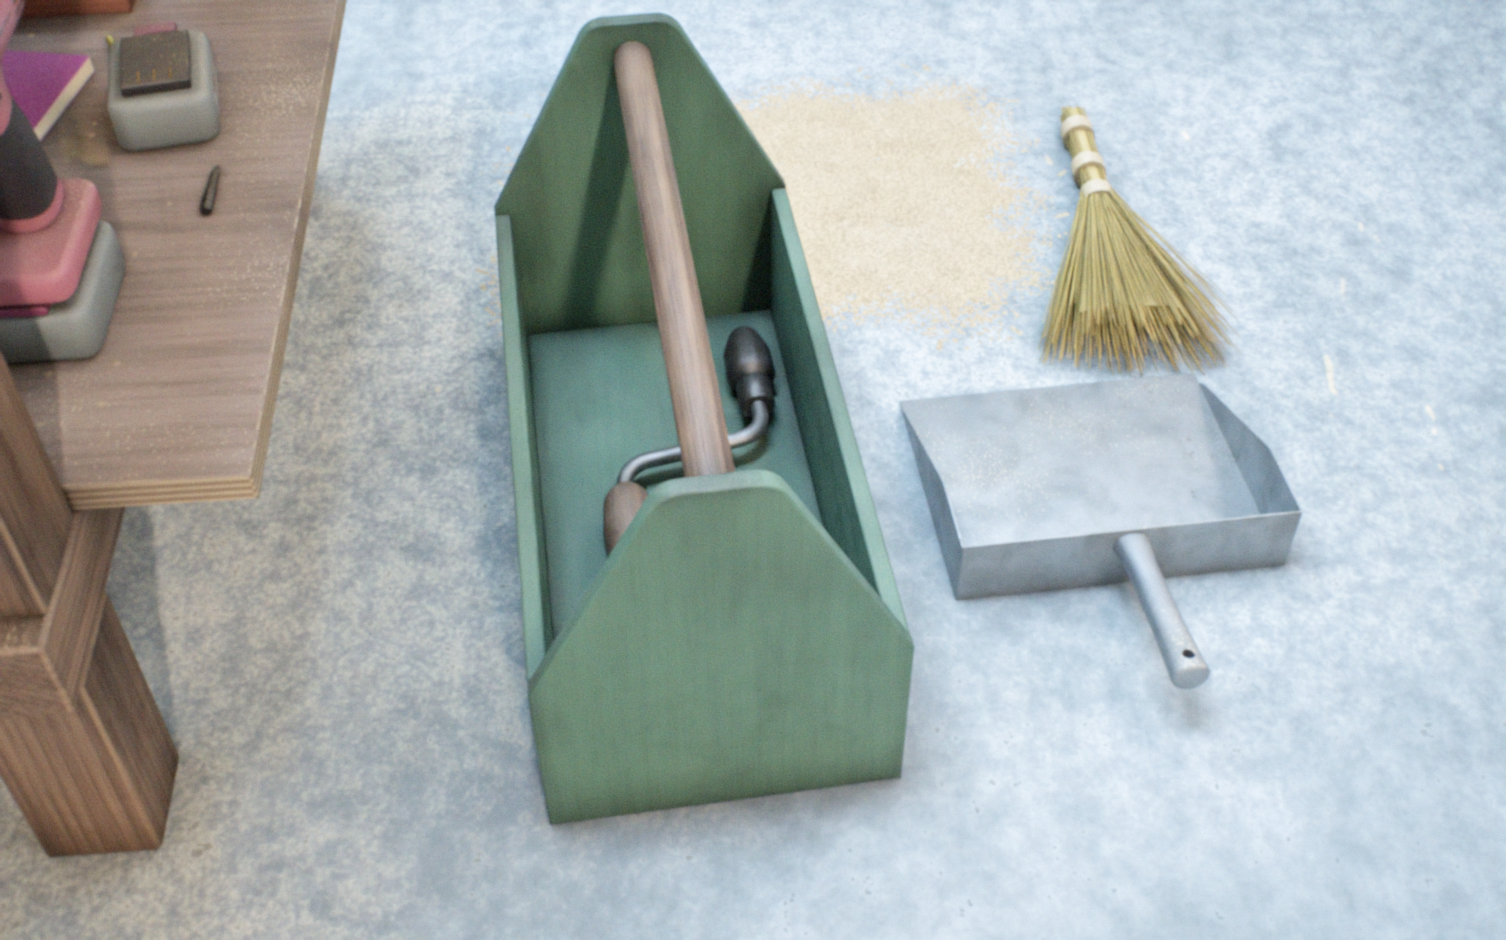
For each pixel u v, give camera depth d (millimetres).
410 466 1226
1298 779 1035
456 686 1085
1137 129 1535
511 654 1103
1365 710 1073
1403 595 1141
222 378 938
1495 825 1012
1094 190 1419
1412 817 1016
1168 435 1248
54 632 844
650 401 1260
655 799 1008
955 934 960
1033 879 986
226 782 1032
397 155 1503
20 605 831
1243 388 1287
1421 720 1067
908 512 1194
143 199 1056
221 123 1116
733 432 1236
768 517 843
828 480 1123
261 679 1088
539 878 985
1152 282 1332
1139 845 1002
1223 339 1328
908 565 1159
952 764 1043
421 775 1036
